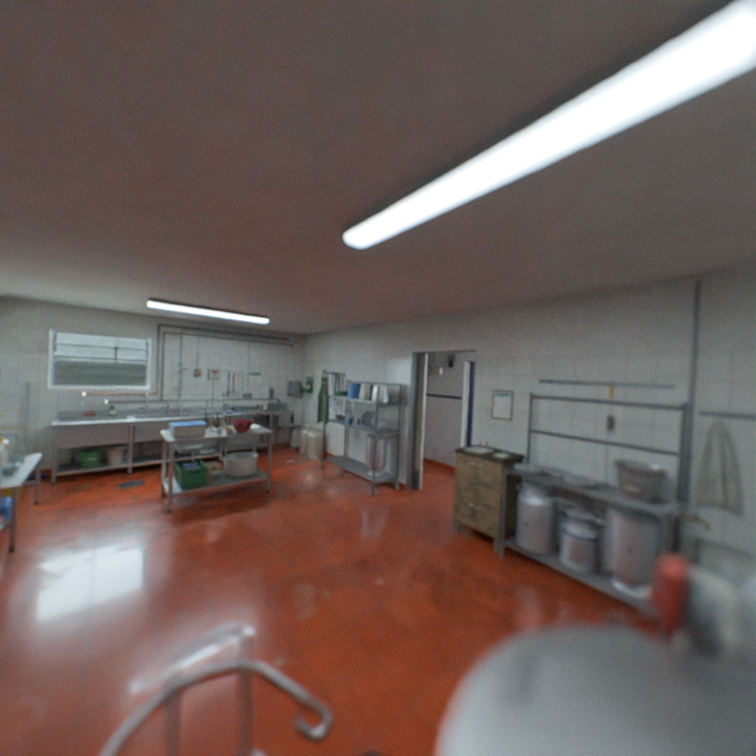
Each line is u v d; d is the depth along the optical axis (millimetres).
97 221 2016
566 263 2348
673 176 1354
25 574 2667
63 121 1203
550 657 940
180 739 1538
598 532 2951
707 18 760
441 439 6172
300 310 4557
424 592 2598
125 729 1546
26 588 2507
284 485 4860
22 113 1181
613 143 1179
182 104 1090
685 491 2496
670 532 2587
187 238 2198
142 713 1618
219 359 6374
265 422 7010
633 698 837
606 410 2921
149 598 2424
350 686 1808
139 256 2616
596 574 2698
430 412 6400
